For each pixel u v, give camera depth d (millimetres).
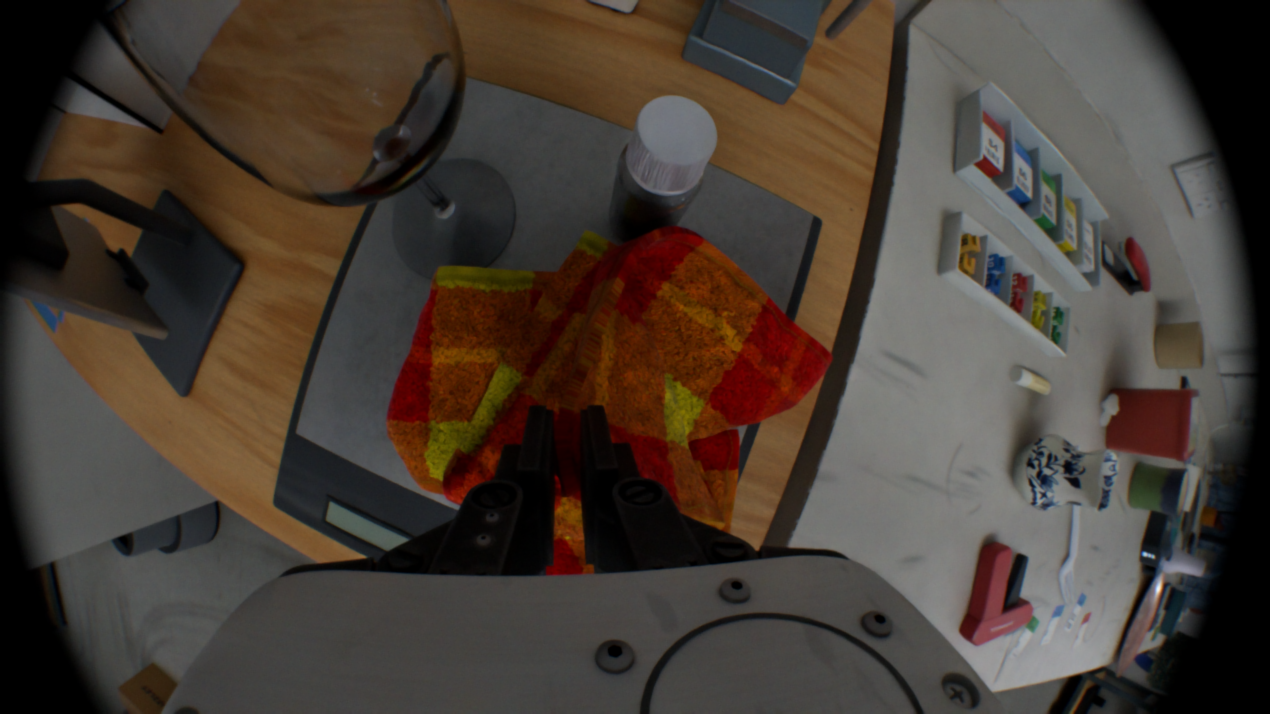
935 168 295
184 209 213
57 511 301
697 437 201
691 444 215
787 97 262
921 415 288
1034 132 267
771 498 272
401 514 207
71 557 821
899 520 285
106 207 126
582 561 187
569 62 260
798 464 302
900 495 285
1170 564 360
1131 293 341
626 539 70
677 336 195
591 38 262
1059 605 322
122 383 211
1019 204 297
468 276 198
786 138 278
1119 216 320
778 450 273
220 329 228
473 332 199
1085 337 325
